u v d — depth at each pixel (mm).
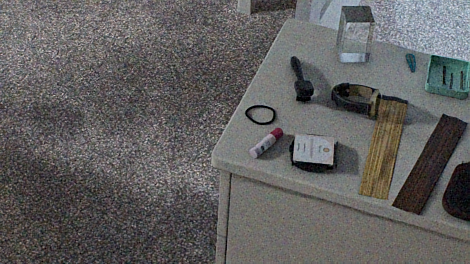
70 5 3085
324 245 1583
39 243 2362
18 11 3051
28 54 2895
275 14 3097
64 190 2496
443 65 1715
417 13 3142
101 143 2629
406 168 1523
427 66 1714
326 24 2776
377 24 3085
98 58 2895
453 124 1599
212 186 2532
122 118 2706
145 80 2830
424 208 1461
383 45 1752
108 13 3062
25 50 2908
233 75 2864
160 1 3121
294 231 1587
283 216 1573
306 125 1585
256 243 1639
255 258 1665
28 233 2383
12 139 2624
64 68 2854
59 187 2503
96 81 2817
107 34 2982
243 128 1573
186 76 2851
